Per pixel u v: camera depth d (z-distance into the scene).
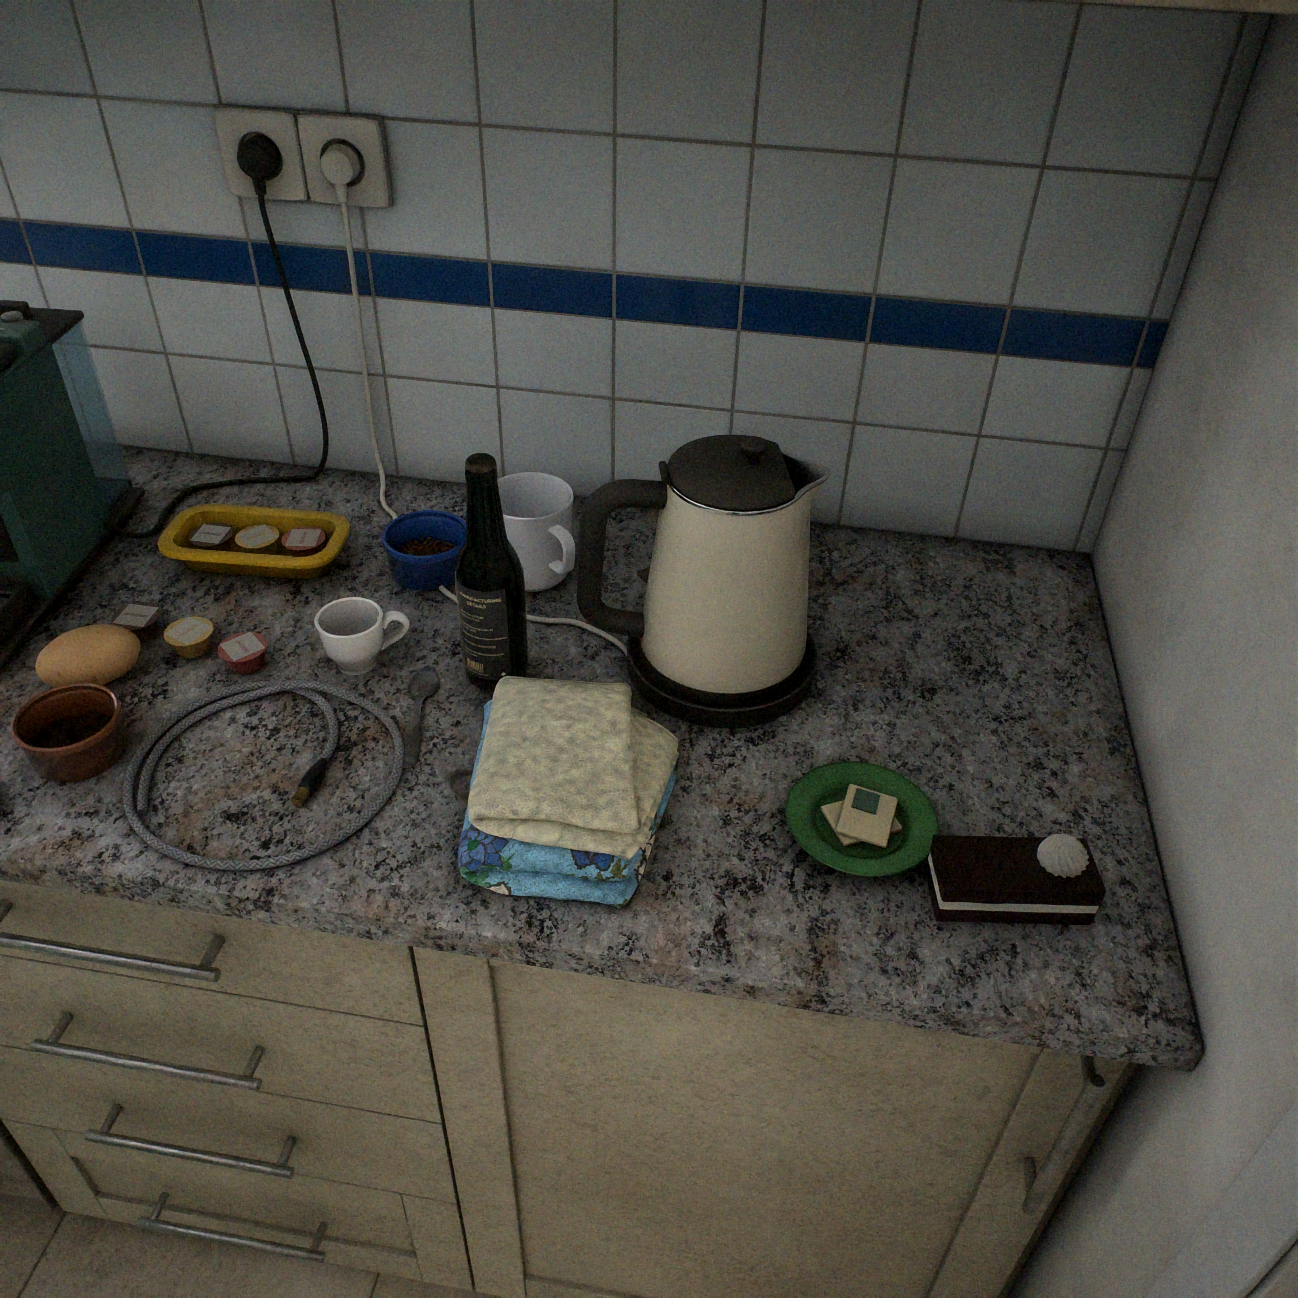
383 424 1.296
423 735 1.004
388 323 1.214
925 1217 1.095
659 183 1.073
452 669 1.074
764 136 1.031
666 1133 1.077
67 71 1.101
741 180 1.059
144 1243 1.524
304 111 1.084
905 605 1.168
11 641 1.066
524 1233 1.275
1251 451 0.840
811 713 1.038
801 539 0.958
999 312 1.096
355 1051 1.064
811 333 1.142
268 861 0.881
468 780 0.963
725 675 0.995
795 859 0.905
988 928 0.858
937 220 1.052
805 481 0.979
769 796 0.957
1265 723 0.758
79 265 1.233
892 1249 1.149
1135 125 0.975
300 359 1.260
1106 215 1.025
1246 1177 0.683
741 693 1.008
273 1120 1.185
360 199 1.119
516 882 0.866
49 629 1.106
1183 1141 0.805
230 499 1.293
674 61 1.004
